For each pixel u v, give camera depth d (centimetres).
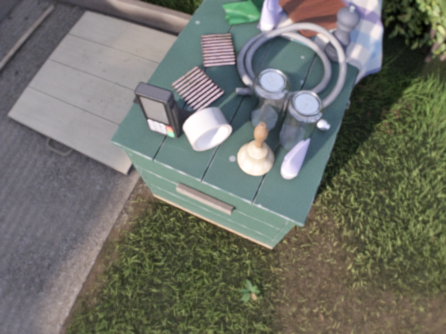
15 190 135.7
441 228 128.1
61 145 142.8
